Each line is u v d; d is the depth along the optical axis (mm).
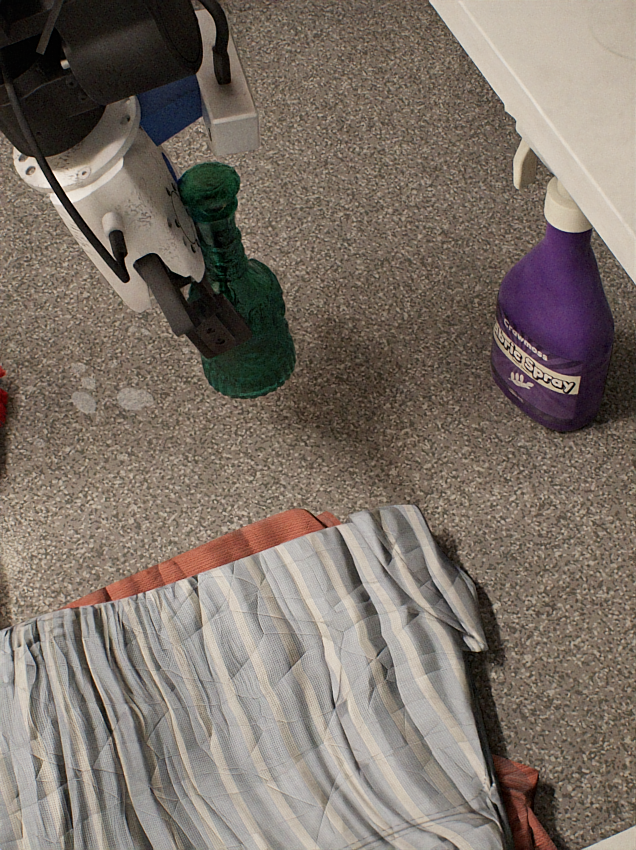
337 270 1293
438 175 1354
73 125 948
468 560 1139
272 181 1349
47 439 1196
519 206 1334
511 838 978
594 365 1154
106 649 1002
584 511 1163
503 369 1202
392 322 1262
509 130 1385
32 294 1277
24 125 919
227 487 1173
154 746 986
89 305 1270
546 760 1052
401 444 1196
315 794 1001
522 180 1116
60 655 981
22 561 1136
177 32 915
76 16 893
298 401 1218
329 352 1245
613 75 815
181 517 1158
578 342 1135
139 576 1079
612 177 775
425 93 1410
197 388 1224
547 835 995
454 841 950
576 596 1123
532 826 1000
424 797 998
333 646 1052
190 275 1031
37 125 940
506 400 1219
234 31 1455
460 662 1066
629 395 1223
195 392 1222
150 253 1005
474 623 1083
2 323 1259
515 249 1307
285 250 1305
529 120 814
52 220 1322
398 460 1187
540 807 1034
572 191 795
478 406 1216
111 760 963
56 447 1192
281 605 1055
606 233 776
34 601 1118
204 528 1153
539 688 1082
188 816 979
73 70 912
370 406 1216
